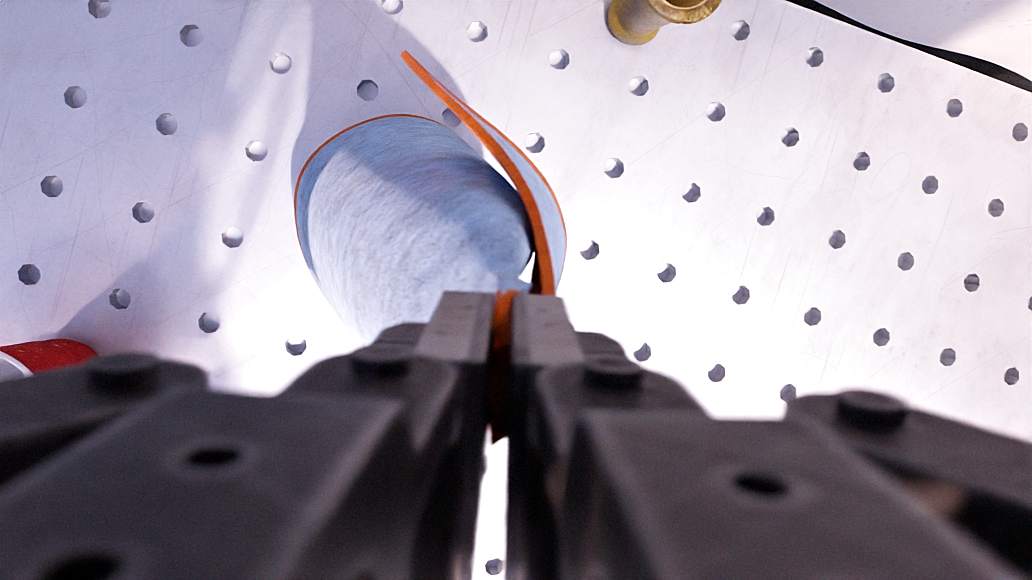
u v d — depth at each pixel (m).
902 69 0.494
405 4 0.452
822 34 0.485
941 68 0.498
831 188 0.496
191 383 0.057
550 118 0.469
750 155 0.487
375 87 0.466
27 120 0.432
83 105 0.435
